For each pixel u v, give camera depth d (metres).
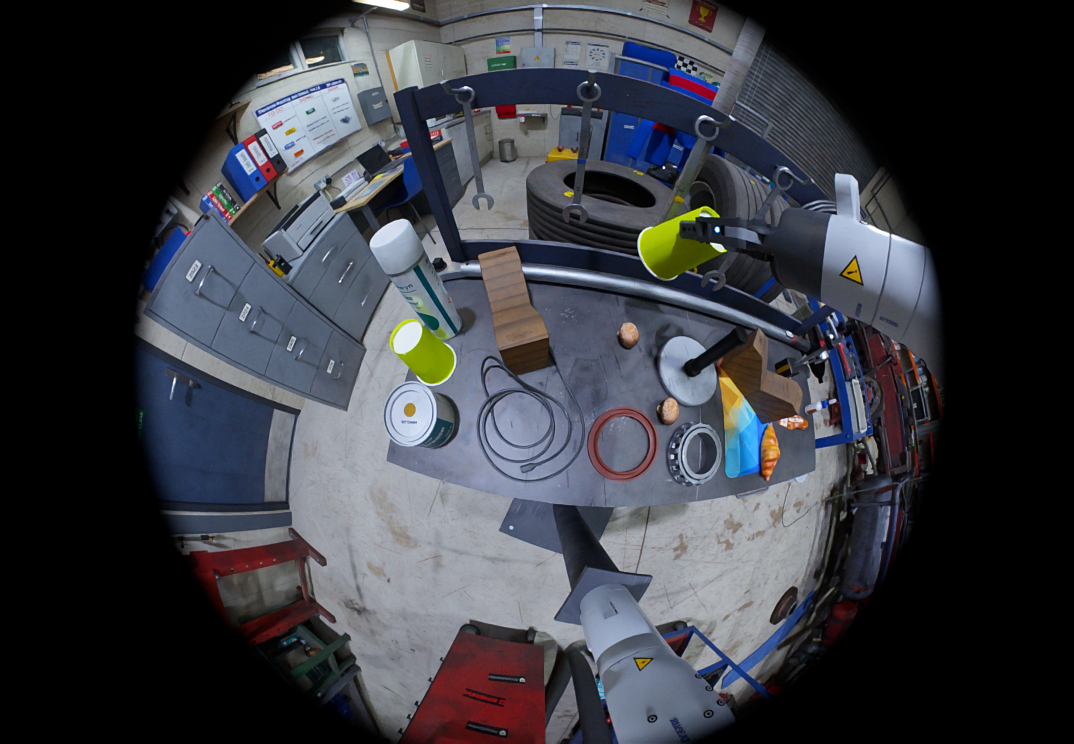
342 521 0.808
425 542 0.832
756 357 0.292
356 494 0.894
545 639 0.593
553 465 0.332
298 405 1.024
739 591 0.557
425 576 0.744
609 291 0.457
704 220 0.132
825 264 0.051
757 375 0.306
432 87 0.114
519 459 0.335
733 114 0.865
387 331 1.293
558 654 0.530
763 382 0.316
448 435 0.341
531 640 0.529
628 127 1.567
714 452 0.306
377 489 0.922
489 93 0.139
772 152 0.094
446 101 0.142
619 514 0.907
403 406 0.295
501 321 0.319
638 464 0.328
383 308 1.370
